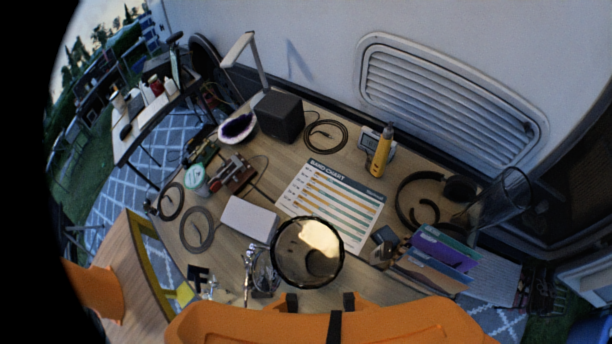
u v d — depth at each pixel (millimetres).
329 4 378
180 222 329
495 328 651
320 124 546
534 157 361
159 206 337
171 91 594
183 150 1215
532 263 890
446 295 287
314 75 582
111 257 161
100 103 1062
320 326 90
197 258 295
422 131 508
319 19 422
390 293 313
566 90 217
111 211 700
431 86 405
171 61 602
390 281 328
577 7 103
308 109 580
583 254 362
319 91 625
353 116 606
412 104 464
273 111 426
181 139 1277
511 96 305
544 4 151
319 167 467
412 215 401
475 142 437
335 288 314
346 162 482
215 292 262
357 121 613
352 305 139
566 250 449
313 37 474
